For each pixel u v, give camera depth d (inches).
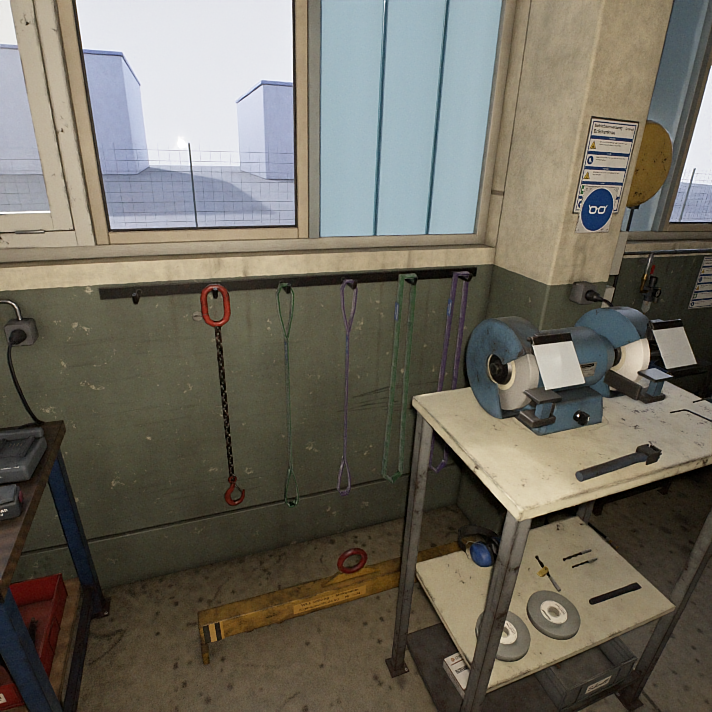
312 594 69.49
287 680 63.88
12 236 54.22
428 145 69.62
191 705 60.22
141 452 68.74
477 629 49.80
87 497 68.51
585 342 41.55
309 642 69.20
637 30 54.83
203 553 80.27
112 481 68.92
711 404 49.19
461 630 50.46
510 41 66.83
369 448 84.00
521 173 68.40
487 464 38.22
